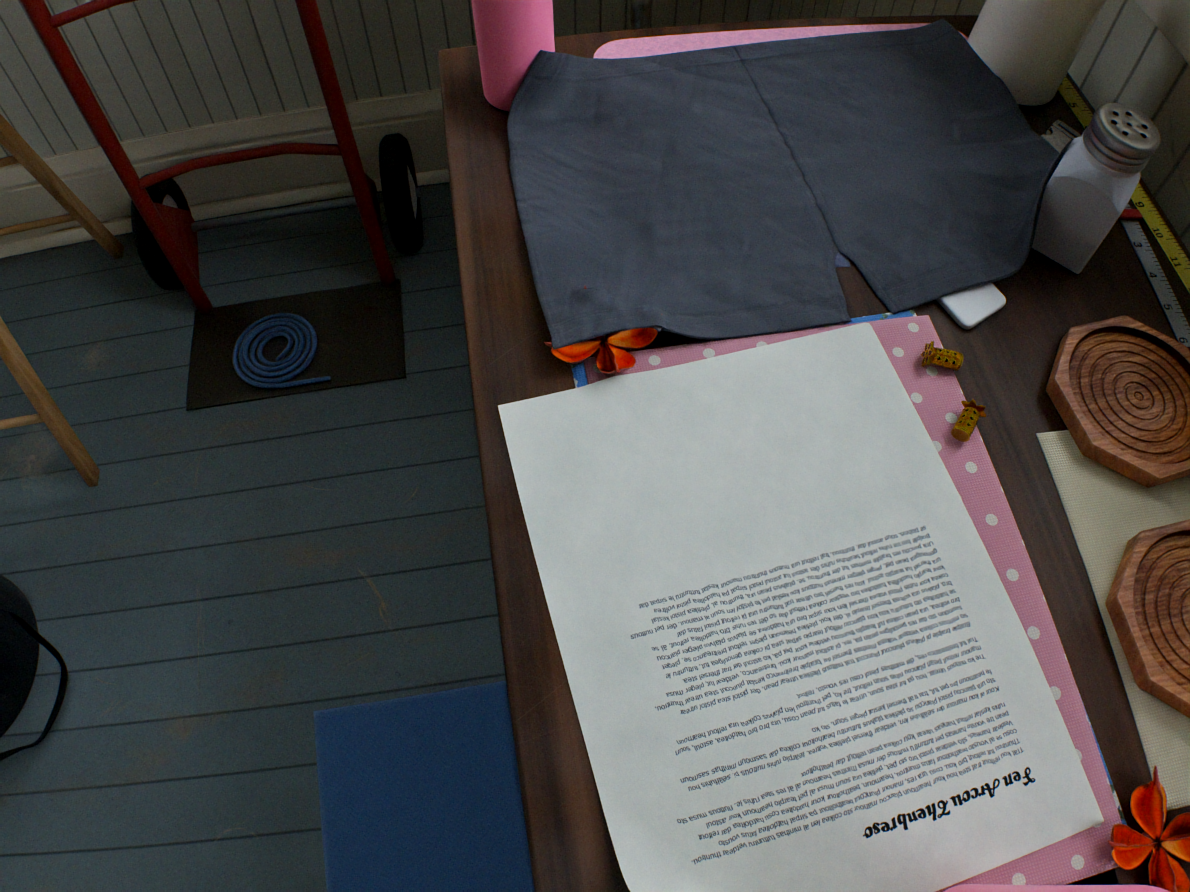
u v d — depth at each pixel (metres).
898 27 0.597
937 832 0.338
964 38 0.566
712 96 0.549
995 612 0.384
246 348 1.339
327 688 1.099
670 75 0.559
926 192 0.508
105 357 1.353
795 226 0.495
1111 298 0.479
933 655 0.375
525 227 0.492
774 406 0.438
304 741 1.065
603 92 0.551
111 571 1.172
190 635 1.130
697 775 0.351
